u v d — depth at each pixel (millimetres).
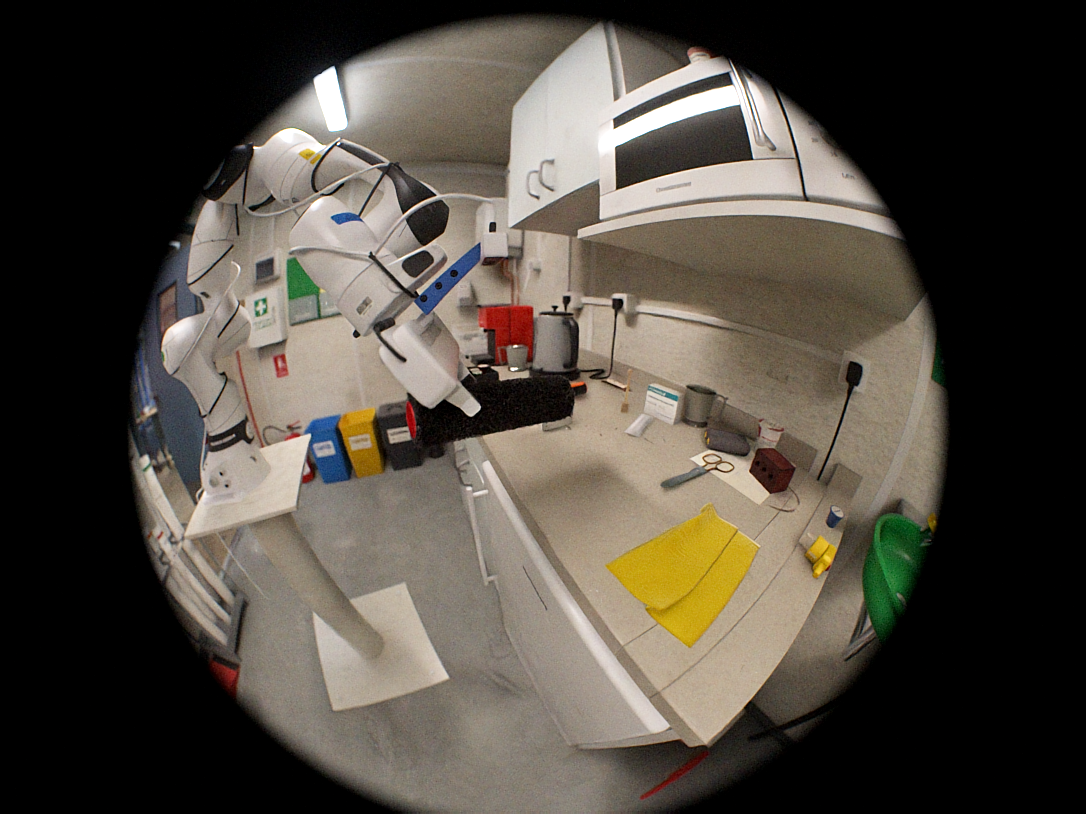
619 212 350
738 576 246
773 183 136
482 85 584
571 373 926
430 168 1342
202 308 755
